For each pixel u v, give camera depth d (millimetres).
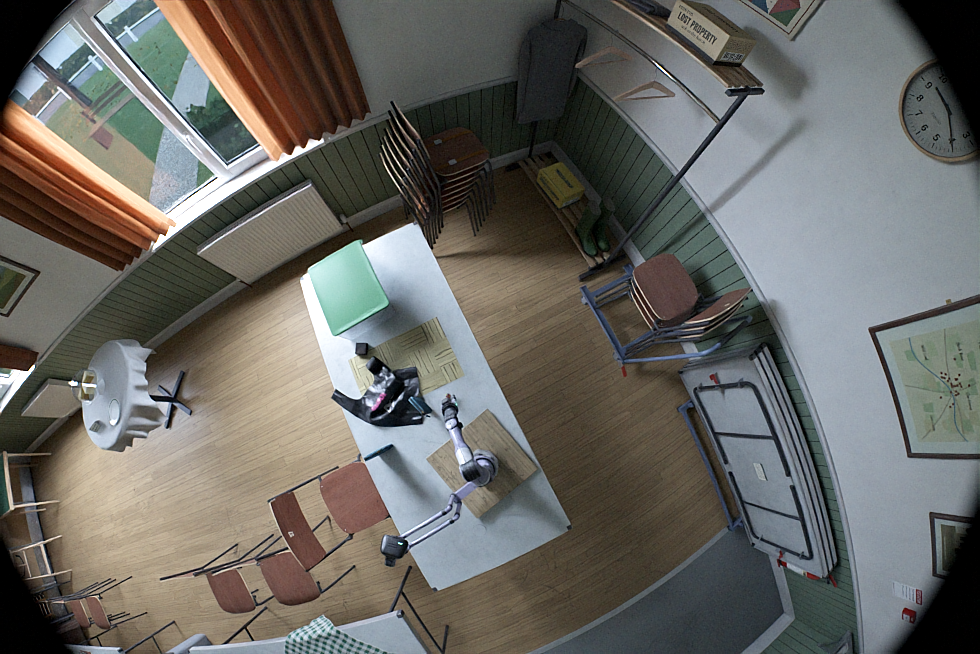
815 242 937
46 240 761
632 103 1559
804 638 1152
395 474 1294
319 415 2052
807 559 1109
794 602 1416
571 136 2306
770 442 1381
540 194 2551
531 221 2475
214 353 2148
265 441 1983
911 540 550
